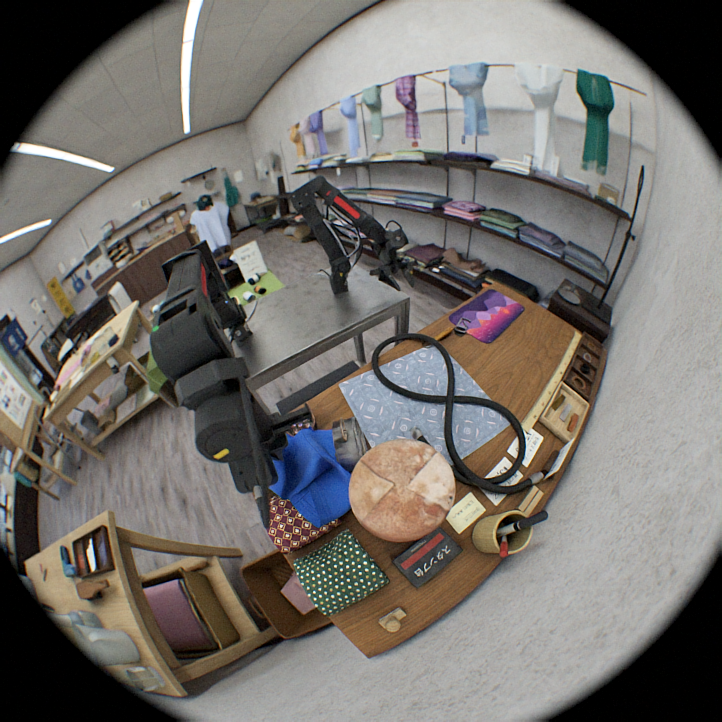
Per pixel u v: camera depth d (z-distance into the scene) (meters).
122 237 3.058
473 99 0.654
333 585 0.242
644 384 0.221
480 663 0.070
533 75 0.302
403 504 0.206
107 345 0.930
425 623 0.210
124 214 2.883
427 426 0.484
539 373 0.535
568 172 0.698
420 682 0.076
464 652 0.105
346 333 0.700
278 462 0.352
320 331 0.681
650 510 0.070
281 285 1.633
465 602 0.237
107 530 0.236
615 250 0.711
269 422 0.296
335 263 0.723
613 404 0.332
